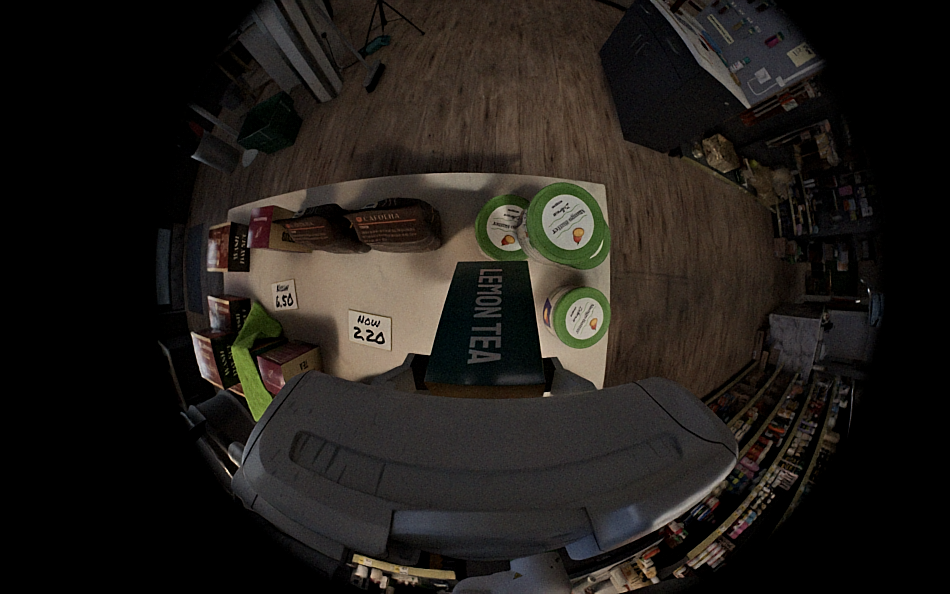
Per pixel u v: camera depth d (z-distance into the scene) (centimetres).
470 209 37.1
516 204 31.4
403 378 10.5
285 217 22.1
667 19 47.9
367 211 18.6
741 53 40.1
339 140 94.6
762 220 180.2
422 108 105.2
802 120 47.0
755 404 104.4
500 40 115.4
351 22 86.8
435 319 35.6
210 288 60.4
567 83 123.5
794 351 118.6
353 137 96.8
